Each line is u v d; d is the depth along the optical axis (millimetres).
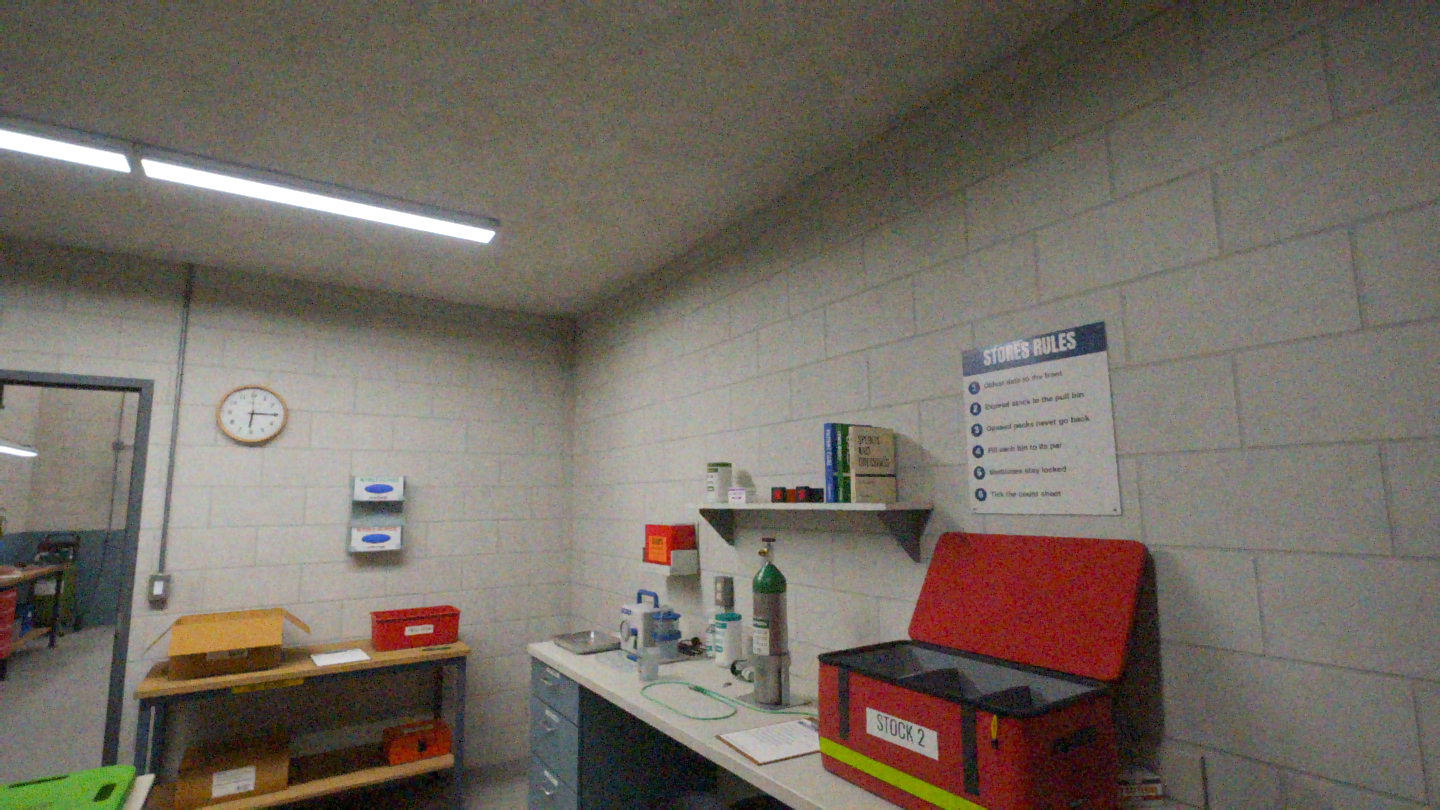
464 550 3960
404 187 2587
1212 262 1416
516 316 4298
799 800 1442
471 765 3846
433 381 3972
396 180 2530
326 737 3477
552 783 2686
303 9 1647
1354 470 1208
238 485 3394
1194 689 1394
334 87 1959
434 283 3730
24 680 5906
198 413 3337
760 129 2208
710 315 3083
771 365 2674
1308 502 1259
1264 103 1357
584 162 2412
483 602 3985
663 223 2953
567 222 2931
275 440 3503
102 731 4555
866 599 2172
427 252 3265
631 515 3630
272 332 3550
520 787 3601
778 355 2640
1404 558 1148
